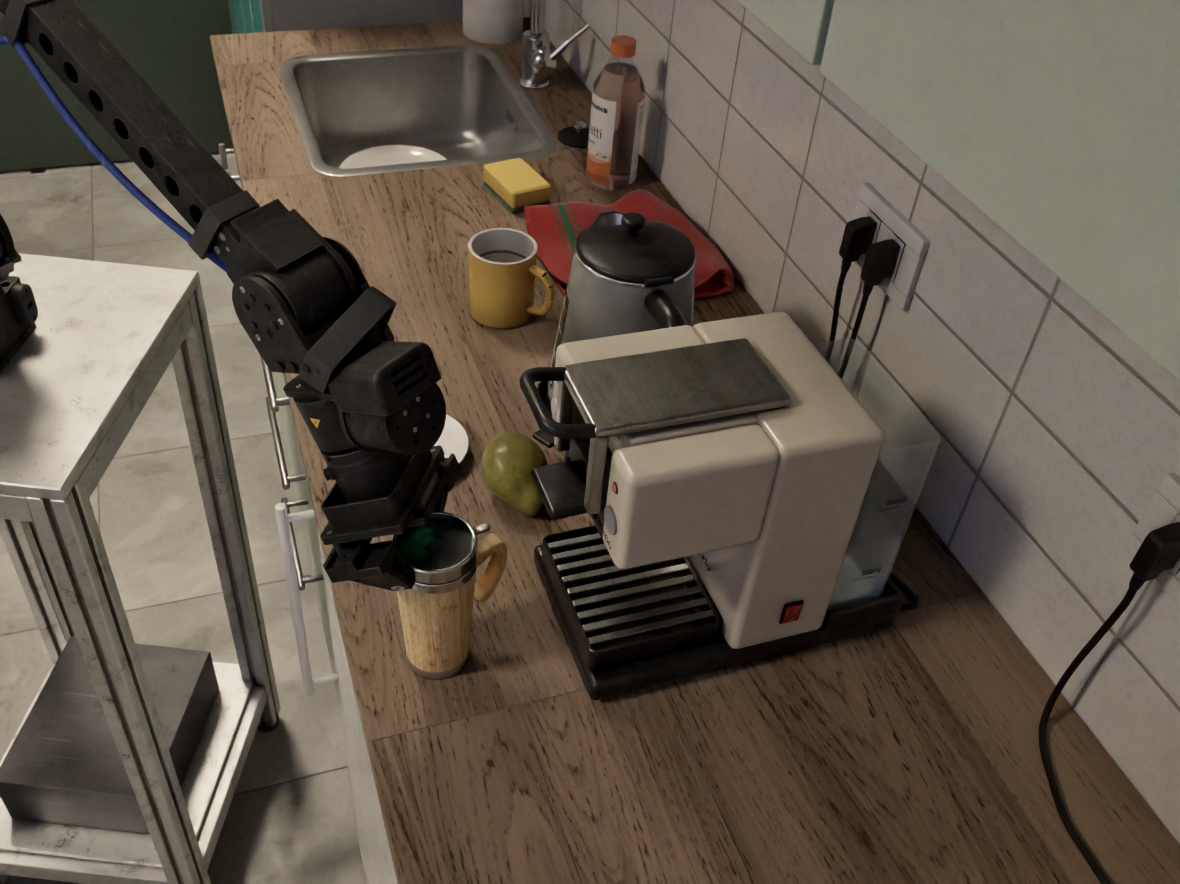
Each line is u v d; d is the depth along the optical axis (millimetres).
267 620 2098
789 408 834
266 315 751
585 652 920
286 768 1864
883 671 980
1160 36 378
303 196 1536
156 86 3265
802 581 910
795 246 1292
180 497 2326
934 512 1113
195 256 3021
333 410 785
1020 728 944
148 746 1331
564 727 913
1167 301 394
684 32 1479
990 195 474
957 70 481
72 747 1587
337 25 2059
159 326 1248
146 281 1313
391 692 927
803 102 1222
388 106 1978
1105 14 399
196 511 2299
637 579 971
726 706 940
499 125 1926
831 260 1221
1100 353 864
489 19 1963
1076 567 930
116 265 1334
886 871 836
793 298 1317
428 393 770
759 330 909
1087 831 874
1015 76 447
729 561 915
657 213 1488
